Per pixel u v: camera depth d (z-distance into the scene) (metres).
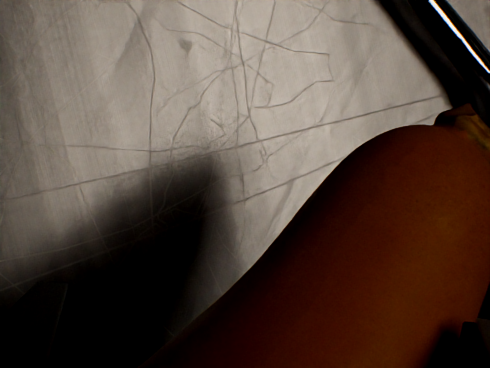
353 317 0.188
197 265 0.276
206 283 0.277
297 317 0.189
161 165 0.274
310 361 0.184
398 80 0.291
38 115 0.266
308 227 0.201
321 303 0.189
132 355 0.272
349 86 0.287
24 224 0.265
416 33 0.292
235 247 0.279
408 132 0.207
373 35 0.289
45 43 0.266
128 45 0.272
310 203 0.207
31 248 0.266
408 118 0.292
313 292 0.191
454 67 0.295
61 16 0.267
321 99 0.285
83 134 0.269
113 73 0.271
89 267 0.269
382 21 0.290
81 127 0.269
